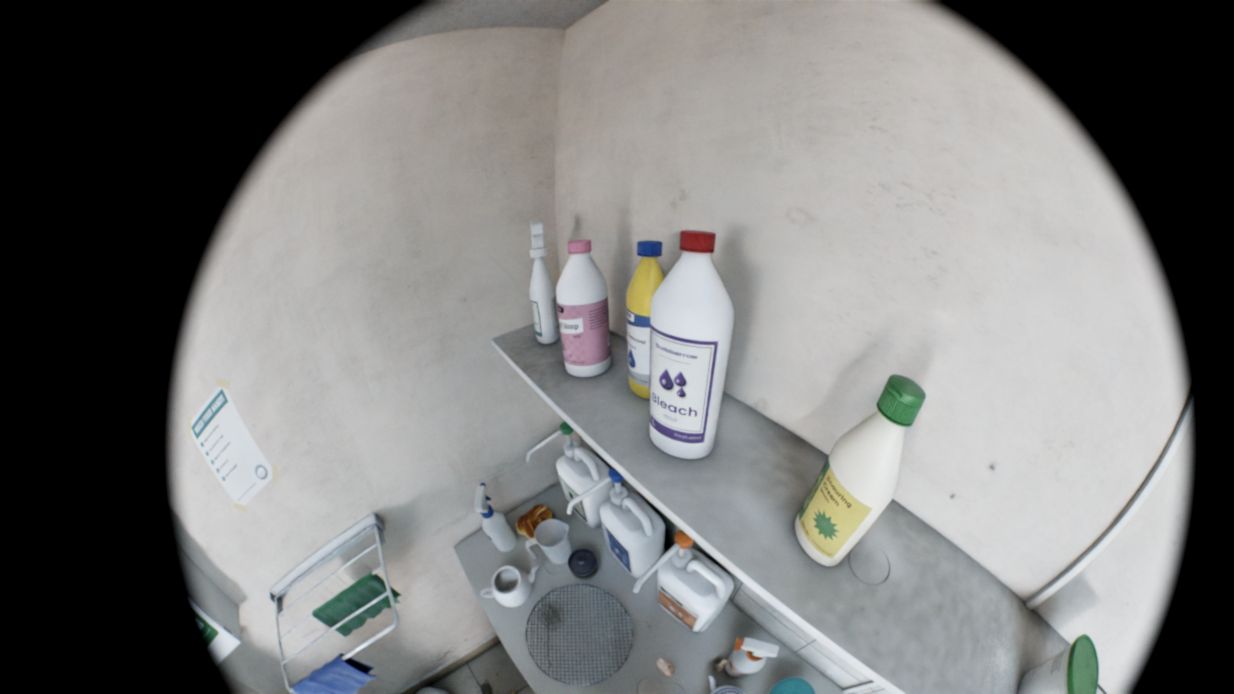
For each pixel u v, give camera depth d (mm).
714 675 725
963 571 296
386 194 316
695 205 396
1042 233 110
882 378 337
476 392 769
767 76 200
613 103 356
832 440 432
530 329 714
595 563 886
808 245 321
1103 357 101
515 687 1229
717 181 349
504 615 788
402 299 488
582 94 375
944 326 250
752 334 450
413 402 633
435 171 366
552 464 1129
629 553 826
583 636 747
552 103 418
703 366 328
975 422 262
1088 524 149
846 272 306
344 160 178
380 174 273
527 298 737
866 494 238
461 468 841
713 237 260
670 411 377
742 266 403
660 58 246
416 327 551
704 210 391
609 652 720
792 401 455
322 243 257
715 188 358
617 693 671
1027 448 215
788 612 284
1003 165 101
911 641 241
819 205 282
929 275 237
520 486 1063
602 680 662
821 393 413
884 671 222
